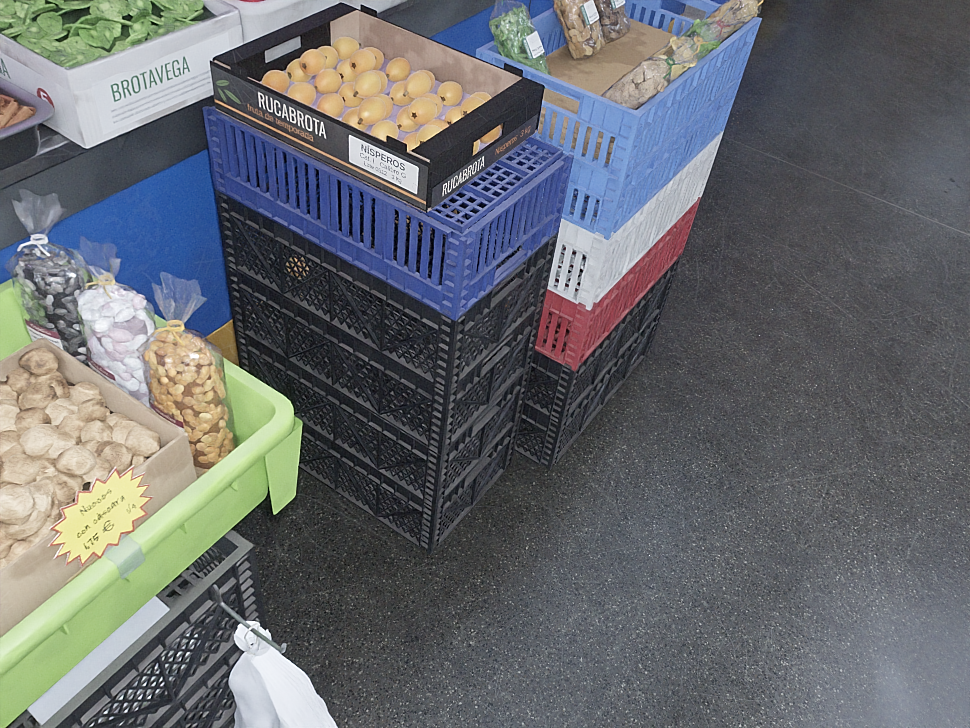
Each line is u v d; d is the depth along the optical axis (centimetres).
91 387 86.7
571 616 166.9
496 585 170.0
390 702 151.5
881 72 358.4
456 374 139.0
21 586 73.9
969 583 182.4
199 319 179.5
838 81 348.3
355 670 154.9
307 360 159.2
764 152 302.1
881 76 355.7
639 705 155.9
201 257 171.1
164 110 128.3
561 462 193.7
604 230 145.1
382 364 146.1
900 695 162.8
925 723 159.4
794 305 242.9
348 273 137.4
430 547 170.2
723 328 232.6
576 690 156.6
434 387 139.8
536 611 166.9
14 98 117.6
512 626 164.1
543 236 143.5
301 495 180.1
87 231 144.9
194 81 130.3
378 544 173.7
